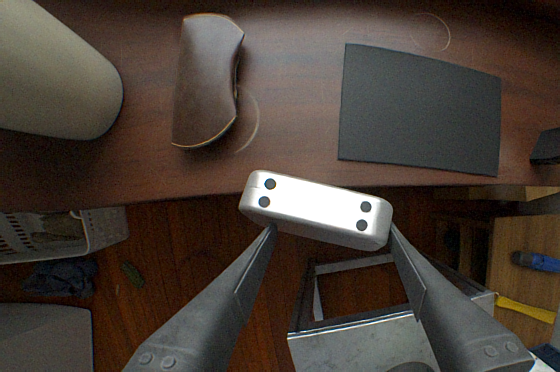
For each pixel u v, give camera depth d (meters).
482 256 0.885
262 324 1.038
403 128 0.295
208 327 0.076
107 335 0.895
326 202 0.153
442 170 0.316
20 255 0.692
